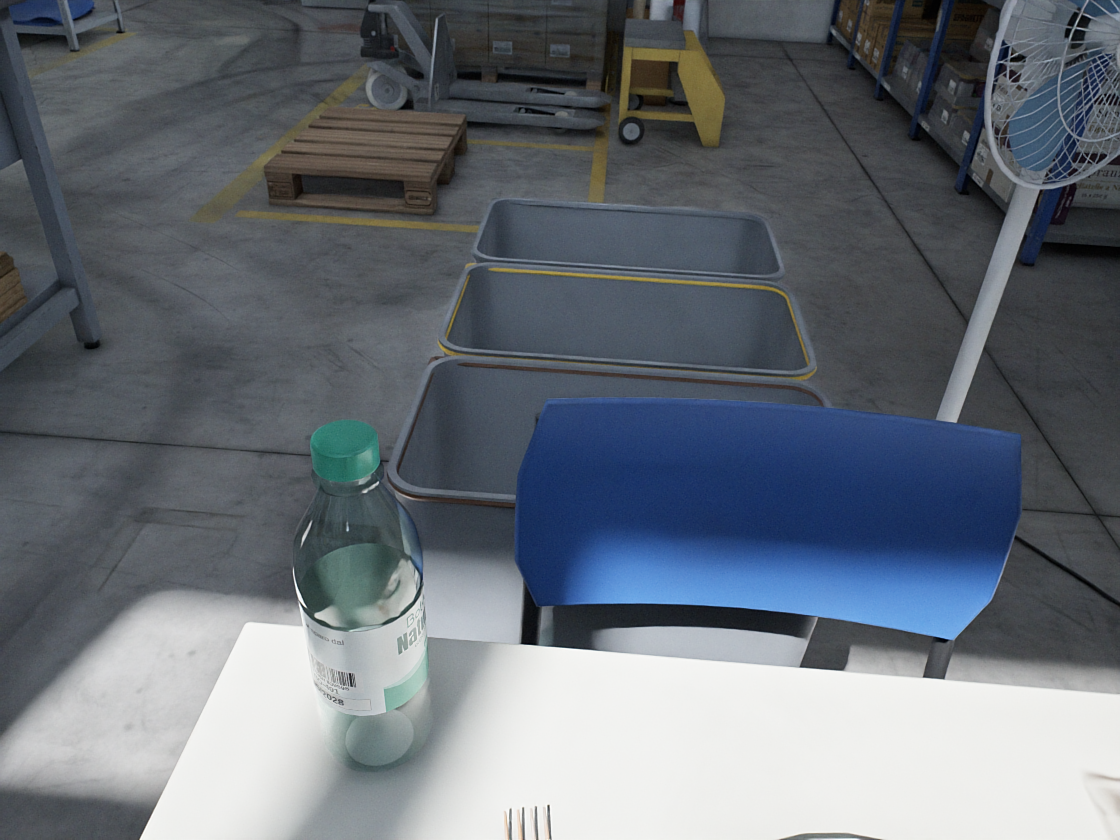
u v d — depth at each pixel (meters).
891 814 0.486
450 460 1.185
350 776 0.492
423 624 0.455
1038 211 2.912
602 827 0.473
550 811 0.479
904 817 0.485
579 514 0.756
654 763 0.506
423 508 0.909
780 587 0.790
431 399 1.094
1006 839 0.476
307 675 0.548
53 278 2.184
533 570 0.776
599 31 4.488
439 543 0.937
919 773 0.508
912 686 0.560
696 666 0.566
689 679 0.557
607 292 1.363
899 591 0.773
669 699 0.544
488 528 0.919
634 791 0.491
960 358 1.454
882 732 0.530
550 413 0.704
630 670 0.561
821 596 0.789
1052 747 0.526
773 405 0.712
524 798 0.485
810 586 0.786
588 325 1.395
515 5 4.452
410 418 0.998
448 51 4.246
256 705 0.528
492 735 0.517
